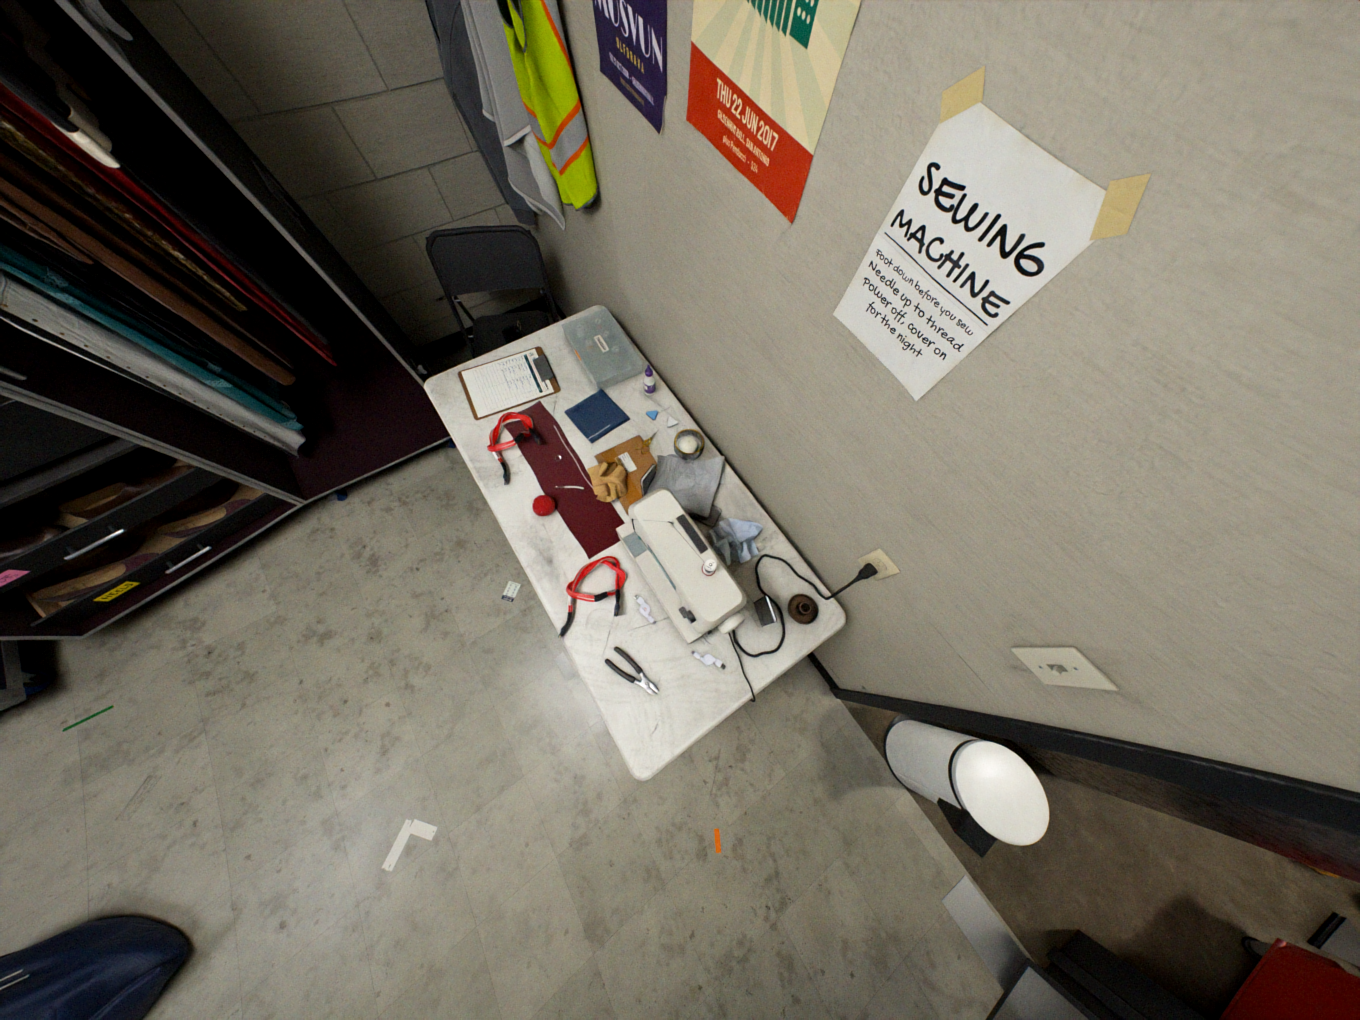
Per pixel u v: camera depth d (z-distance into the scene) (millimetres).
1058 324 476
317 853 1568
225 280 1416
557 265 2029
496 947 1483
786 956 1492
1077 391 493
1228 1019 1448
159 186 1092
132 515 1550
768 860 1579
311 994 1452
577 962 1472
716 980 1466
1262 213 359
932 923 1540
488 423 1396
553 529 1262
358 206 1728
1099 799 1698
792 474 1121
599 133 1088
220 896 1535
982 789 1310
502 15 995
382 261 1906
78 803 1631
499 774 1654
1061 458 542
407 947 1483
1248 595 481
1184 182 376
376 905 1519
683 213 945
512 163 1455
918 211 532
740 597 910
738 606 909
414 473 2128
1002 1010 1452
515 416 1369
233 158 1164
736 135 714
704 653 1139
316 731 1701
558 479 1325
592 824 1602
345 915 1511
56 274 1191
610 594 1163
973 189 479
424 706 1736
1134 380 452
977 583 767
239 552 1957
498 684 1771
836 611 1193
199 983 1468
